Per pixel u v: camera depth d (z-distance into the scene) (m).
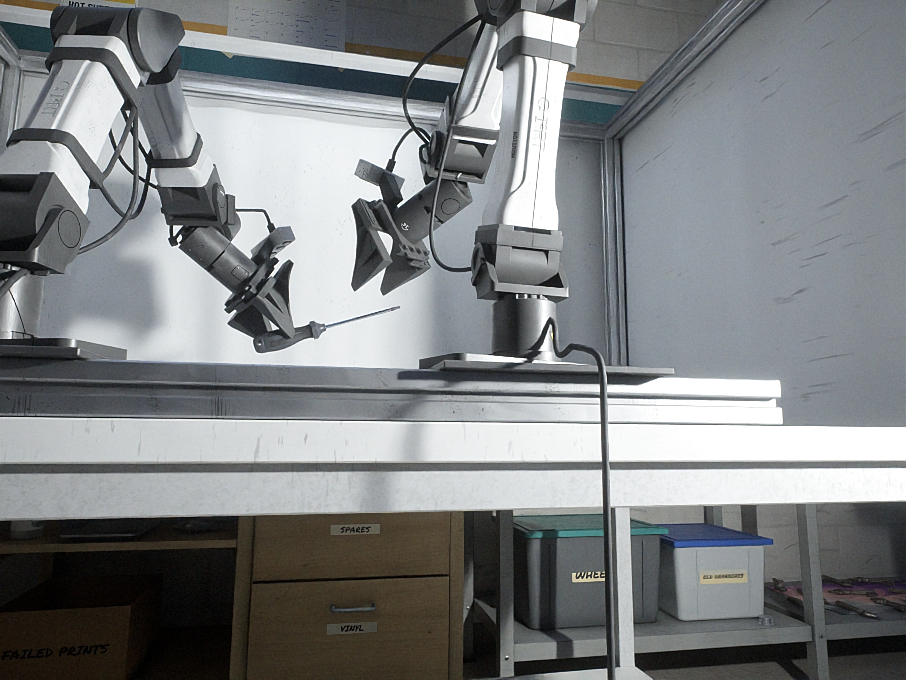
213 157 1.439
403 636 1.516
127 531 1.468
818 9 0.998
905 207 0.840
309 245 1.457
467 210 1.559
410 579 1.539
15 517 0.406
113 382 0.435
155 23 0.670
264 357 1.400
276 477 0.446
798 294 1.017
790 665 2.063
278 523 1.496
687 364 1.311
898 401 0.840
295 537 1.499
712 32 1.196
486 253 0.596
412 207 0.865
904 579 2.439
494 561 2.213
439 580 1.553
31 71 1.352
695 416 0.531
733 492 0.527
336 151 1.512
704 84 1.301
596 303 1.600
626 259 1.585
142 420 0.423
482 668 2.016
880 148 0.882
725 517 2.421
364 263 0.880
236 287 0.934
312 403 0.461
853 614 1.957
